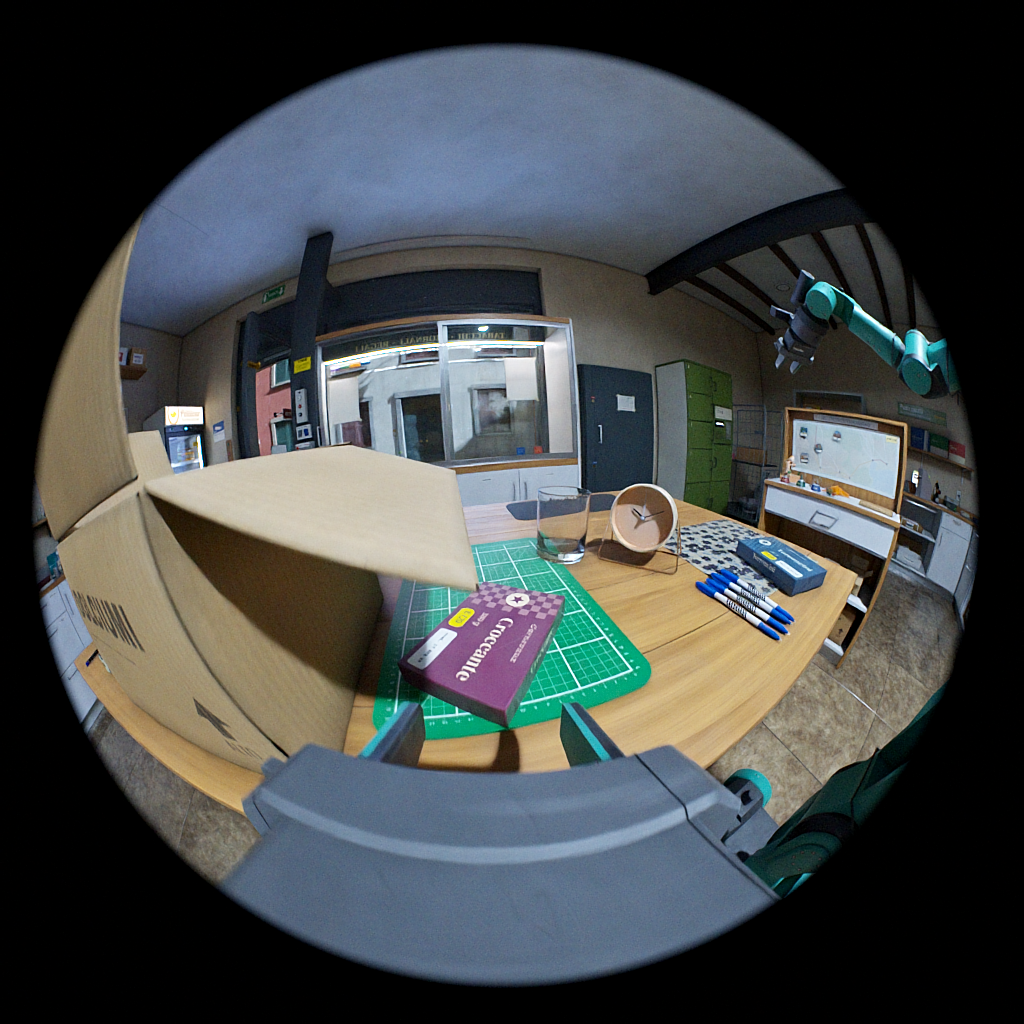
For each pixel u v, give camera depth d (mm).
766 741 459
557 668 210
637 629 247
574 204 1118
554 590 333
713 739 109
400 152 464
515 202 1139
